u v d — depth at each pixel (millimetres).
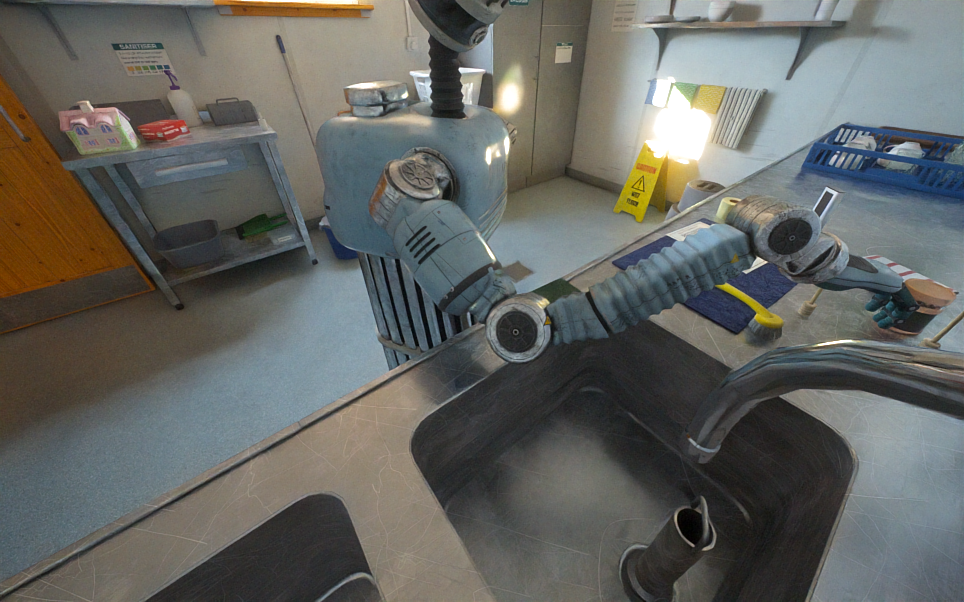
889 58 1843
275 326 1923
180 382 1618
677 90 2640
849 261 396
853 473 435
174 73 1965
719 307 687
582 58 3190
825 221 758
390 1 2463
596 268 808
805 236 367
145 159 1654
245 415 1478
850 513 397
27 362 1720
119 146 1619
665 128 2873
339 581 537
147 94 1939
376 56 2566
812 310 663
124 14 1765
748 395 209
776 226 366
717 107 2478
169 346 1804
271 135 1911
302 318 1976
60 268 1897
